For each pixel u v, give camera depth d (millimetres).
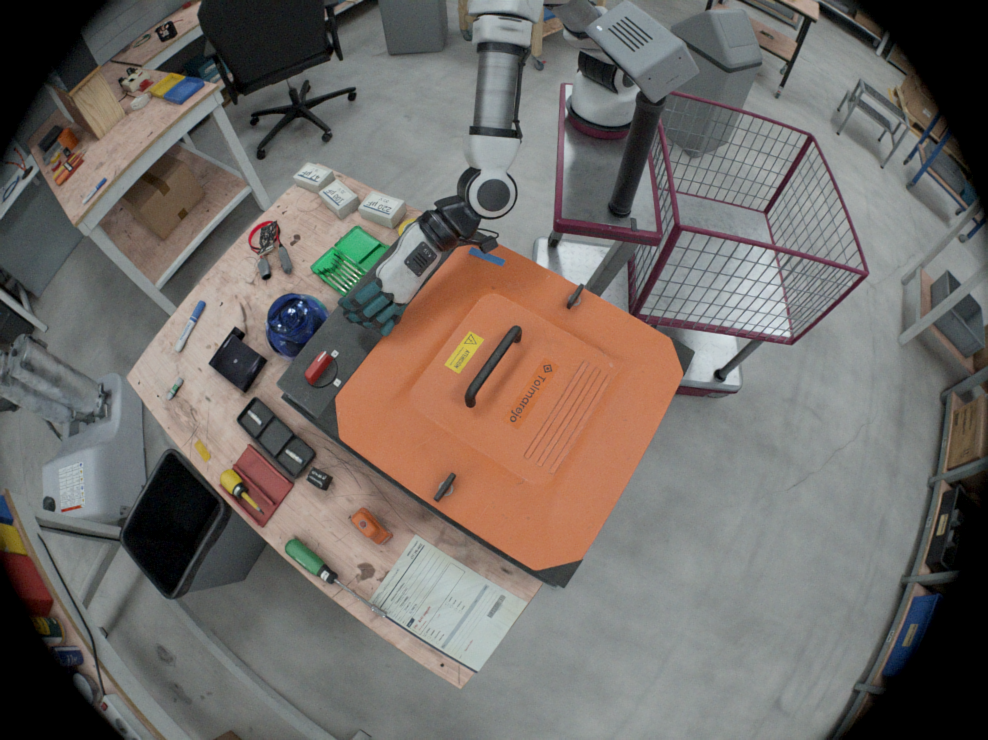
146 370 838
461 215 604
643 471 1525
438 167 2090
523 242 1900
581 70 863
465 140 592
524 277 708
